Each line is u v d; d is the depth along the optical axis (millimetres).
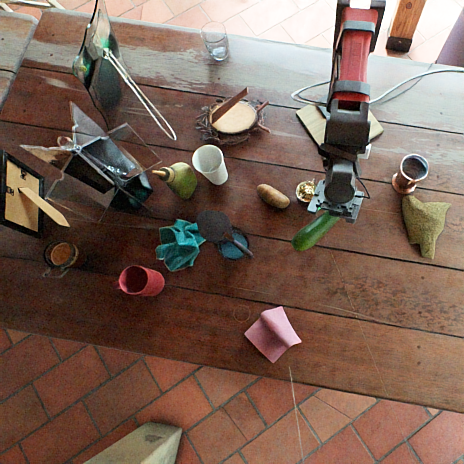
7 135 1021
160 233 940
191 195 980
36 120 1033
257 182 989
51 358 1641
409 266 936
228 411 1590
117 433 1569
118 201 932
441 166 1000
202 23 2058
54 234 956
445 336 896
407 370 877
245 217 966
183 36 1098
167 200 977
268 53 1084
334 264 937
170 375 1624
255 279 928
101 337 895
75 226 961
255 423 1579
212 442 1561
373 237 953
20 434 1568
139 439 1366
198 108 1042
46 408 1592
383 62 1076
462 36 1409
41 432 1570
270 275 931
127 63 1076
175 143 1017
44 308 911
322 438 1565
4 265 936
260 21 2062
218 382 1617
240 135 999
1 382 1617
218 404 1596
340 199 573
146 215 967
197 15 2071
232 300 916
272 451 1553
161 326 901
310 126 1015
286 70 1070
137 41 1094
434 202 972
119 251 945
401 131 1025
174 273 932
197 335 896
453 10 2078
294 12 2076
